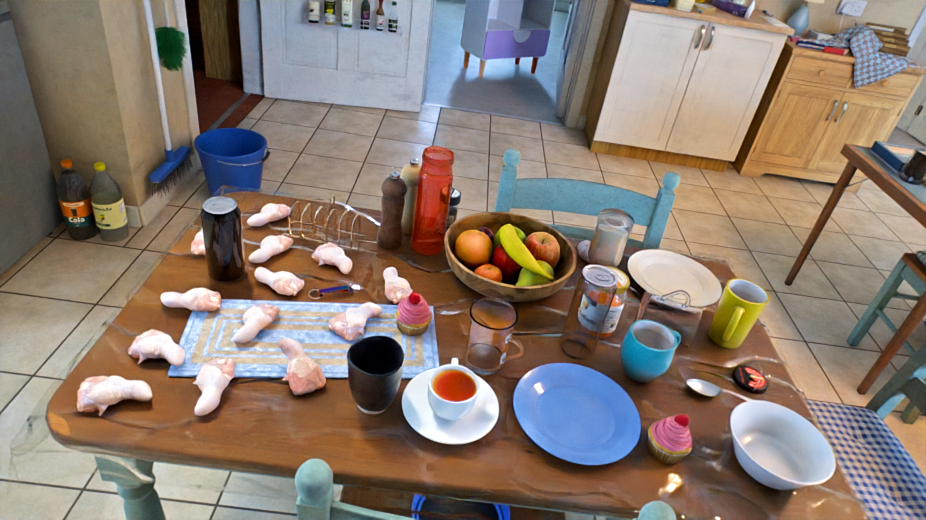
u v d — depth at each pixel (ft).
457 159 11.121
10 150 6.610
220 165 8.298
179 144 8.800
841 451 4.402
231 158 8.223
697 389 3.474
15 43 6.461
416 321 3.412
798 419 3.134
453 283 3.972
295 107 11.991
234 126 10.907
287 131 11.052
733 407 3.404
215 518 4.956
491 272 3.836
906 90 11.316
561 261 4.158
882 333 8.510
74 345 6.230
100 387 2.778
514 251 3.812
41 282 6.916
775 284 9.164
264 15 11.254
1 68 6.317
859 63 10.991
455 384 2.998
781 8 11.766
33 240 7.186
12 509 4.780
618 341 3.731
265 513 5.053
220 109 11.410
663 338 3.486
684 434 2.947
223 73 12.537
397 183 3.926
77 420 2.732
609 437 3.061
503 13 15.218
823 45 11.111
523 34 14.841
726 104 11.479
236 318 3.394
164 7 7.458
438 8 20.480
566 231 5.041
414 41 11.799
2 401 5.567
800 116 11.676
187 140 9.041
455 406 2.881
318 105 12.251
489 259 4.015
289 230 4.074
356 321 3.385
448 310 3.739
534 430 2.994
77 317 6.555
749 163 12.258
